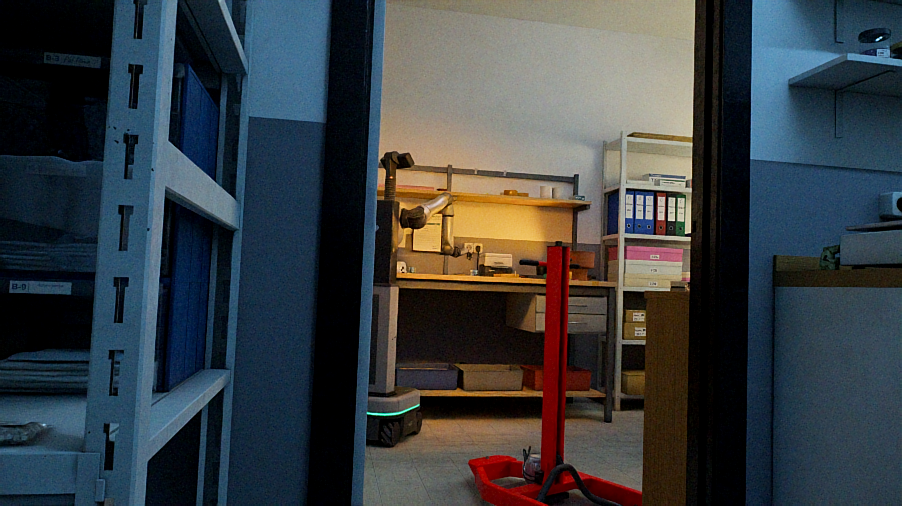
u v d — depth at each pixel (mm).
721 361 1687
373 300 3409
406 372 4038
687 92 5189
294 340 1495
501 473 2769
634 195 4723
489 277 4029
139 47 734
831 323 1531
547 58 4971
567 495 2553
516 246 4852
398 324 4653
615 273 4804
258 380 1476
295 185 1512
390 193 3625
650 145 4806
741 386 1695
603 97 5046
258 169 1498
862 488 1421
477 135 4834
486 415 4241
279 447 1478
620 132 4717
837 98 1804
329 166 1515
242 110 1429
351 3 1543
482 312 4777
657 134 4731
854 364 1459
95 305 713
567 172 4959
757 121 1758
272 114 1510
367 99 1600
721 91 1734
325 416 1486
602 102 5042
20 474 690
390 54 4735
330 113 1521
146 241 726
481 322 4772
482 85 4860
